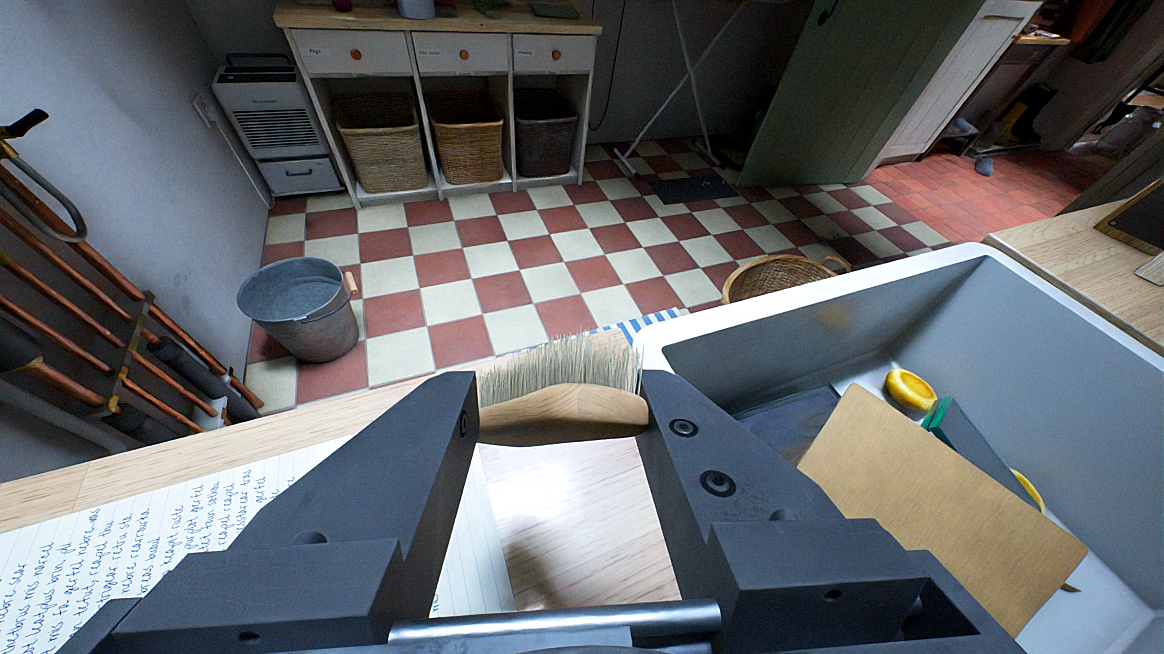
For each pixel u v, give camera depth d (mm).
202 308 1116
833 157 2379
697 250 1934
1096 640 458
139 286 905
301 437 270
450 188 1925
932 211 2485
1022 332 536
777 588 64
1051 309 506
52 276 708
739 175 2325
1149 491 463
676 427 111
